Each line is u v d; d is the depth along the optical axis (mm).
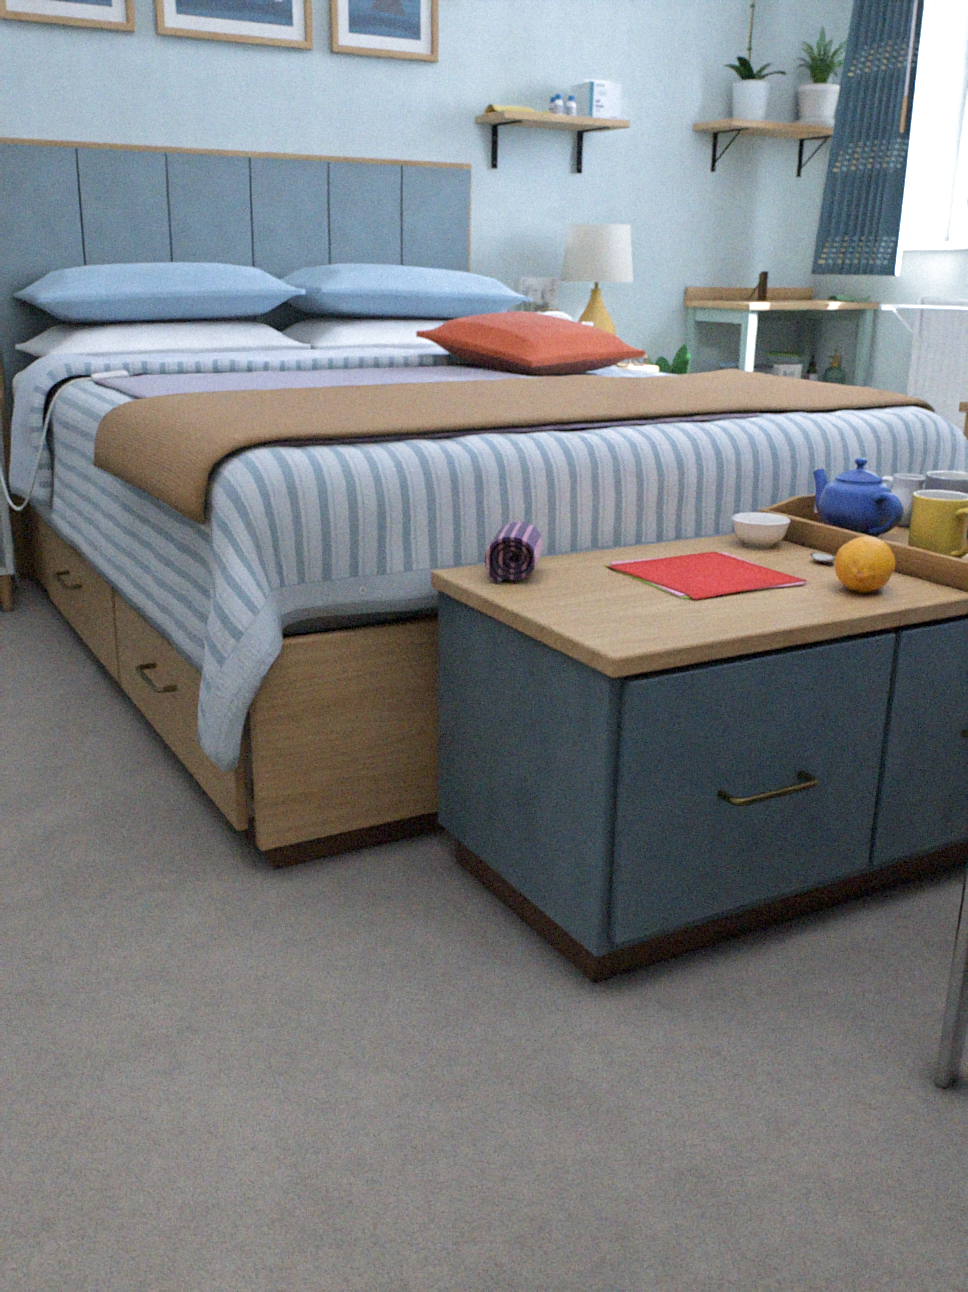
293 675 1682
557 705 1458
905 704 1586
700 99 4103
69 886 1732
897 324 4239
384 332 3260
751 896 1539
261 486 1586
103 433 2008
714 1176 1194
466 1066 1353
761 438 1988
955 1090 1323
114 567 2177
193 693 1872
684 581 1627
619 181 4036
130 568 2077
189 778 2099
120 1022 1424
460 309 3364
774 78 4226
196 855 1827
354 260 3581
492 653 1585
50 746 2230
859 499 1821
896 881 1757
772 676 1451
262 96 3404
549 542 1804
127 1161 1204
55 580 2850
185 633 1800
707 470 1922
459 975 1526
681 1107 1291
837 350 4498
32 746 2229
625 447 1856
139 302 2923
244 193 3378
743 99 4039
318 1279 1067
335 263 3559
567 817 1473
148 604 1981
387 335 3260
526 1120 1269
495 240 3873
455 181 3669
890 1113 1286
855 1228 1131
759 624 1452
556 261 4001
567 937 1554
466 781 1704
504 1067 1352
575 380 2421
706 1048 1389
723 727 1434
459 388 2236
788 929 1642
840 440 2061
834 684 1508
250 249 3428
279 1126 1256
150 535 1962
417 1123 1262
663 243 4186
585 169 3962
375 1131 1250
